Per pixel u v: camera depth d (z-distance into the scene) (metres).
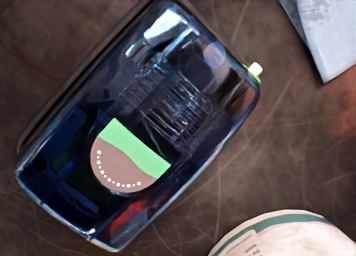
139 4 0.160
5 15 0.152
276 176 0.212
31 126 0.159
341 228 0.237
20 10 0.154
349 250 0.180
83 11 0.162
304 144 0.212
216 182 0.203
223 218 0.211
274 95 0.199
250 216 0.215
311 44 0.191
